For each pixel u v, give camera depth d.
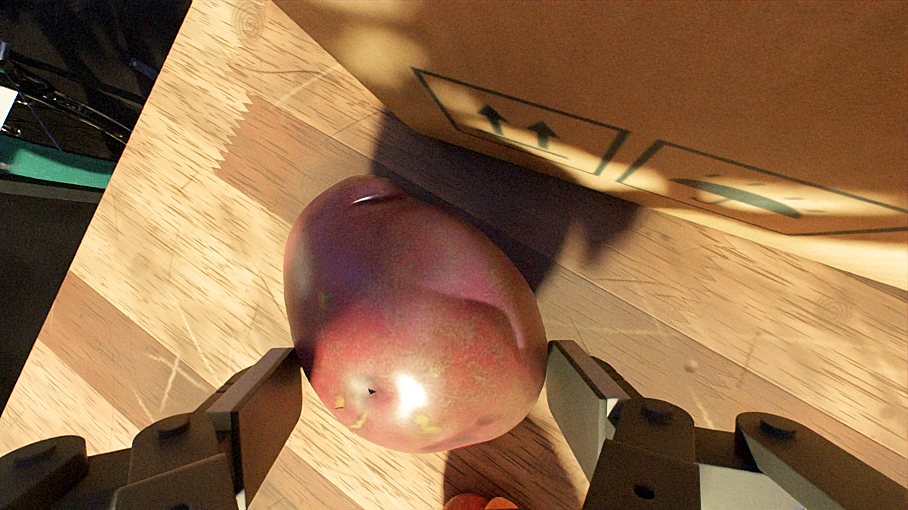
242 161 0.182
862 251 0.093
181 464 0.062
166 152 0.193
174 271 0.190
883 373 0.123
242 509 0.082
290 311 0.107
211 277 0.184
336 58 0.099
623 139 0.078
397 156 0.164
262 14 0.183
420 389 0.087
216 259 0.184
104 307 0.199
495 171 0.154
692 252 0.137
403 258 0.093
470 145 0.144
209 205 0.186
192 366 0.185
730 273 0.134
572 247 0.146
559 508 0.144
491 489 0.150
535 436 0.147
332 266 0.097
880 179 0.056
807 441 0.066
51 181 0.709
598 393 0.085
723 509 0.068
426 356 0.086
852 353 0.125
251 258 0.179
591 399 0.087
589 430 0.088
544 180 0.150
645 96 0.057
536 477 0.146
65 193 0.721
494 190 0.154
